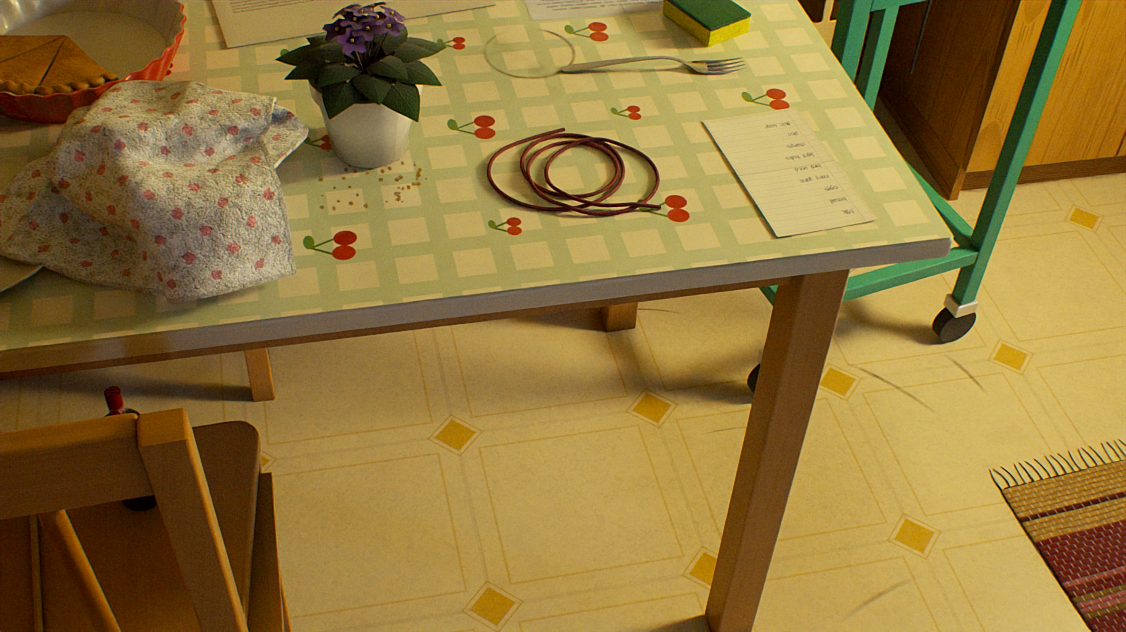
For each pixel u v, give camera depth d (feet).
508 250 3.722
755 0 4.770
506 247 3.730
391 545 5.929
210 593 2.831
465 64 4.391
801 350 4.358
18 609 3.922
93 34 4.397
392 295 3.569
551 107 4.232
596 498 6.171
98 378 6.586
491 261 3.685
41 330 3.418
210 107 3.565
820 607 5.776
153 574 4.036
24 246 3.538
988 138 7.518
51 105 3.959
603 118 4.200
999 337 7.066
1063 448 6.507
